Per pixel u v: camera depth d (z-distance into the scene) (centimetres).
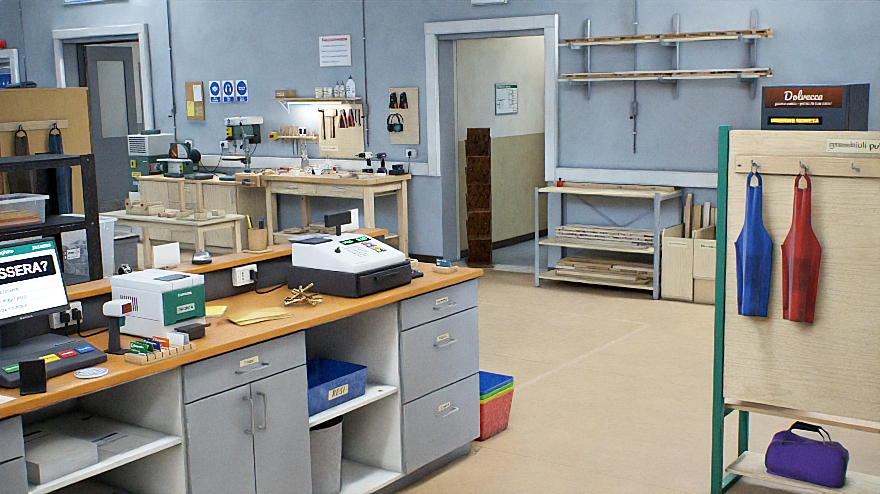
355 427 466.6
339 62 1066.3
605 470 478.9
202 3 1173.2
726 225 426.2
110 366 331.6
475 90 1058.2
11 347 333.8
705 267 817.1
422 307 454.3
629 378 624.2
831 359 409.0
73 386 310.2
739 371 432.2
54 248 341.3
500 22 940.4
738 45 822.3
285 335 385.1
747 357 429.3
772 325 421.1
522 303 839.8
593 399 585.0
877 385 400.1
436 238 1026.6
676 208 873.2
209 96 1188.6
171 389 350.1
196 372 350.8
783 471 437.7
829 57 783.1
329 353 469.5
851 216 396.6
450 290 470.9
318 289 438.0
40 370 308.7
